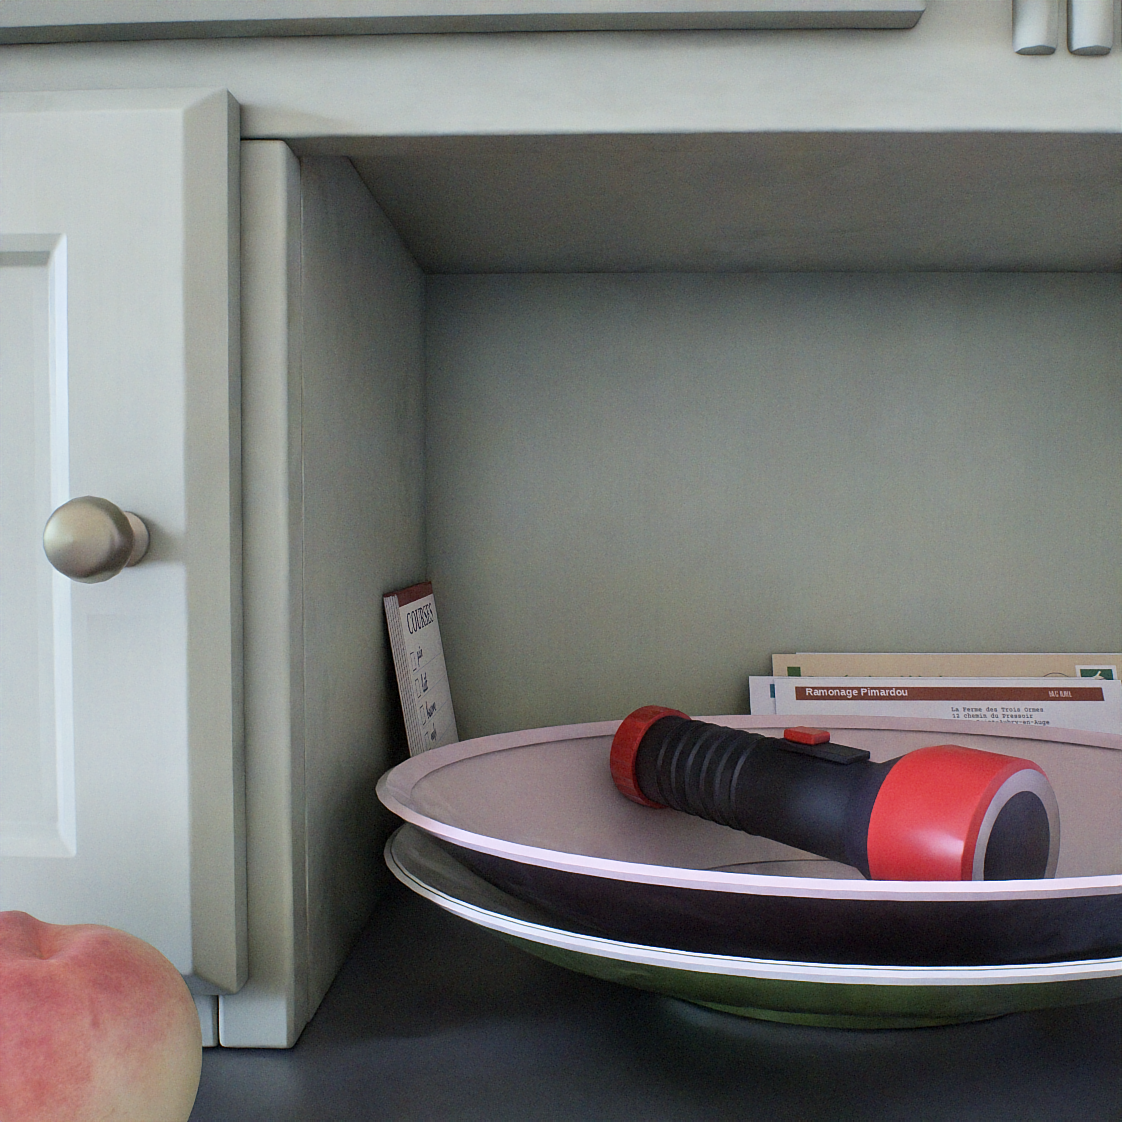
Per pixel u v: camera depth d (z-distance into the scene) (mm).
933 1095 319
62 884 323
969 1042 352
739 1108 312
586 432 619
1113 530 611
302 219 355
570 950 320
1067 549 613
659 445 618
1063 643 615
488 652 626
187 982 326
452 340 619
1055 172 434
